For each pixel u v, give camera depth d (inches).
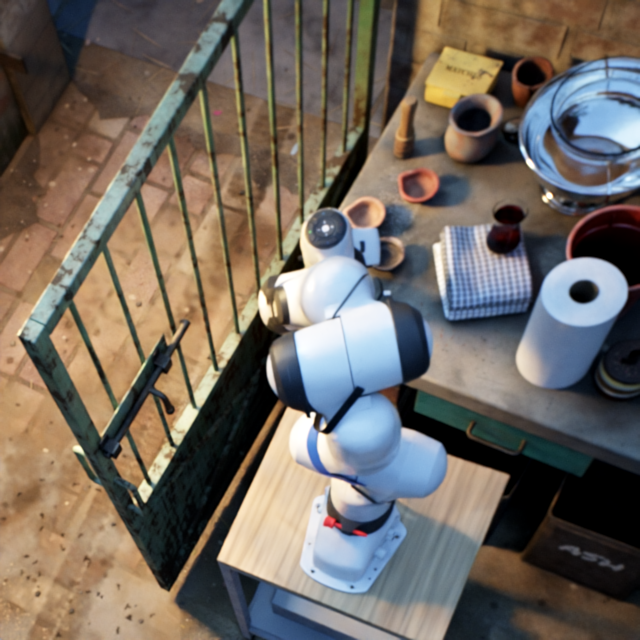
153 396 78.37
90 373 120.35
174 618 108.49
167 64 132.34
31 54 124.79
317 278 54.99
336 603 76.45
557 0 76.83
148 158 58.88
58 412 119.45
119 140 130.56
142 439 116.12
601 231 72.48
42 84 129.37
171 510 96.10
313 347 53.11
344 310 54.40
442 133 82.56
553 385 73.54
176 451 87.67
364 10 82.46
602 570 95.42
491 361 75.57
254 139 126.15
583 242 72.87
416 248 79.77
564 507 104.10
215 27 60.74
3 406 121.20
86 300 123.73
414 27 85.19
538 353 70.81
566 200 77.93
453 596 74.94
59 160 131.14
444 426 108.46
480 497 76.92
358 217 81.36
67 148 131.48
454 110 78.49
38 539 114.67
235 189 124.42
